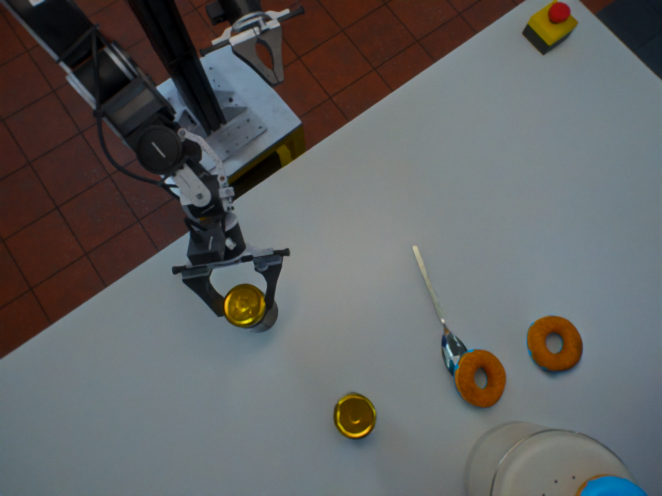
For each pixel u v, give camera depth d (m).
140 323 0.928
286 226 0.974
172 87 1.318
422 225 0.974
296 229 0.973
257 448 0.875
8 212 1.729
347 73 1.861
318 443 0.877
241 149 1.275
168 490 0.859
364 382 0.902
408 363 0.910
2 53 1.882
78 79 0.671
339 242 0.966
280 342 0.919
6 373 0.907
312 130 1.804
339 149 1.014
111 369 0.908
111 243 1.701
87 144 1.791
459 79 1.053
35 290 1.662
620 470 0.684
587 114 1.032
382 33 1.903
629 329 0.924
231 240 0.714
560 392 0.897
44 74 1.860
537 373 0.905
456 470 0.866
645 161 1.006
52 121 1.813
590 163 1.005
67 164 1.772
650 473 0.865
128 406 0.892
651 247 0.963
